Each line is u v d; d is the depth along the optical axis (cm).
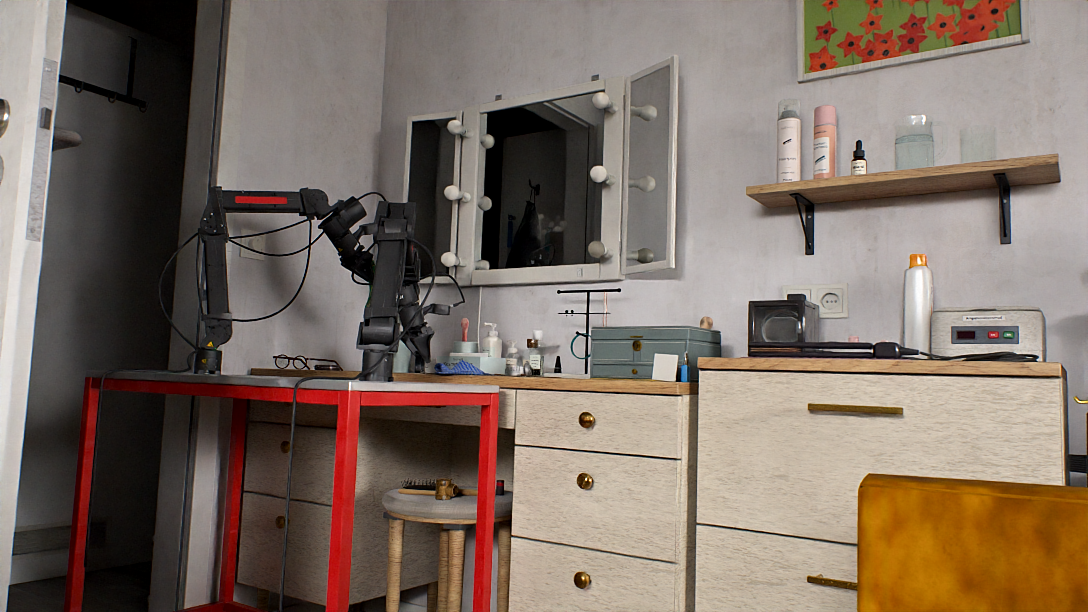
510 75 248.8
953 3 179.9
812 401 147.3
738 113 206.3
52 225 285.3
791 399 149.4
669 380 164.8
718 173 207.6
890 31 186.8
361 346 164.6
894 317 180.7
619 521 161.7
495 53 253.1
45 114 103.0
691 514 160.7
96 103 299.2
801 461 147.3
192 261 223.9
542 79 241.9
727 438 155.4
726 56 209.7
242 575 223.2
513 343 226.5
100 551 296.1
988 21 175.6
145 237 313.5
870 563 87.5
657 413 159.6
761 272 198.6
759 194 184.8
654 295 214.0
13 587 270.4
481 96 254.4
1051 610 80.2
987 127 174.3
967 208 174.9
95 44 299.5
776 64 202.0
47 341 282.9
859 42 190.4
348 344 263.4
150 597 219.2
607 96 215.8
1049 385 127.4
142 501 309.7
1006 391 130.6
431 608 237.3
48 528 284.2
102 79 301.3
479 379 184.2
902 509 86.7
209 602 219.5
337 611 136.0
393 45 278.8
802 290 191.8
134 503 307.1
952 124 178.2
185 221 227.7
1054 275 164.8
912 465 137.1
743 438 153.6
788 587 146.2
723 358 157.1
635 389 162.3
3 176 102.4
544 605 169.3
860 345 150.2
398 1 279.7
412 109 270.6
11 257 99.0
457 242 253.7
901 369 139.2
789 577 146.3
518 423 177.7
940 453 134.9
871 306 183.7
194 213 225.7
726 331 202.0
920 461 136.5
